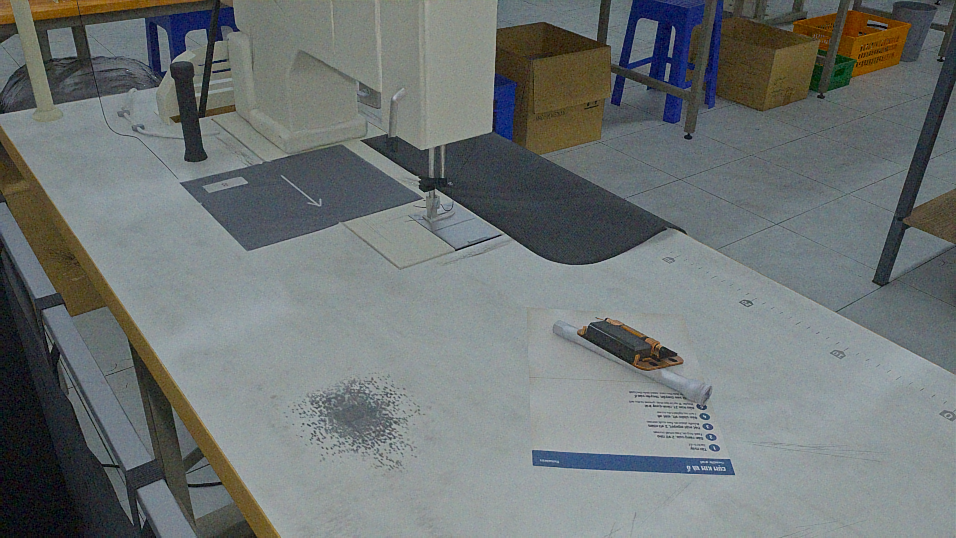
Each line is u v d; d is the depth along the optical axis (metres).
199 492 1.583
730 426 0.652
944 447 0.638
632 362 0.677
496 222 0.930
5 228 0.930
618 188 2.813
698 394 0.661
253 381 0.681
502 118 2.837
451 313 0.776
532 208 0.964
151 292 0.790
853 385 0.701
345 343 0.730
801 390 0.693
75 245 0.894
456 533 0.552
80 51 2.599
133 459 0.629
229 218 0.923
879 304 2.233
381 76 0.848
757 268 2.379
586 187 1.000
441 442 0.626
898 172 3.004
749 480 0.602
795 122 3.415
